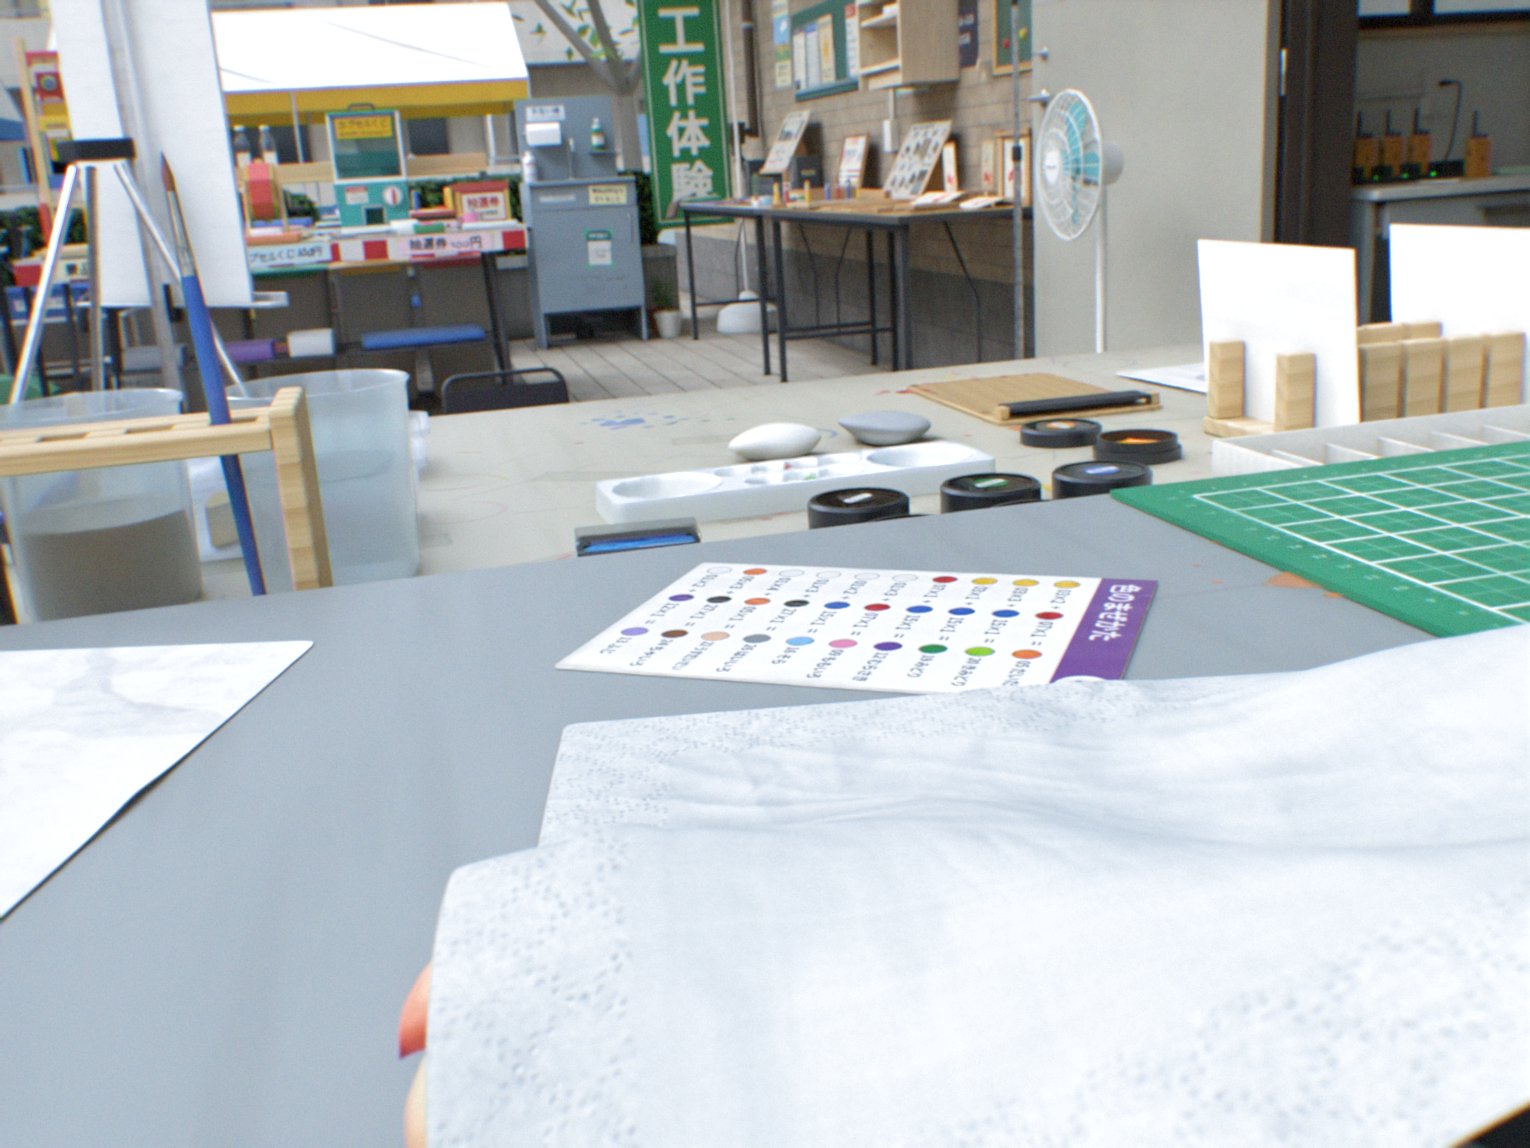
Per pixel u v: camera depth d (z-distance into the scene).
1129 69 3.817
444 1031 0.179
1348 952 0.150
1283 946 0.154
